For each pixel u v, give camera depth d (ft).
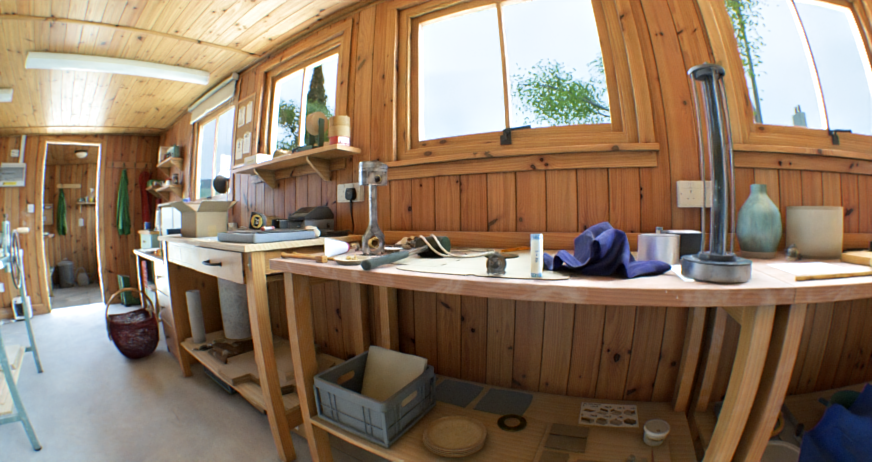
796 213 1.918
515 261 2.808
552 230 3.792
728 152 2.725
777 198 2.421
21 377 2.504
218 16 4.350
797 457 1.212
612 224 3.454
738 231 2.327
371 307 5.120
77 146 8.566
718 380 2.767
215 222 4.779
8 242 2.259
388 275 2.402
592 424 2.947
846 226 1.839
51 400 2.556
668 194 3.123
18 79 2.608
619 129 3.491
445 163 4.376
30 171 5.482
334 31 5.346
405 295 4.802
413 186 4.670
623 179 3.370
